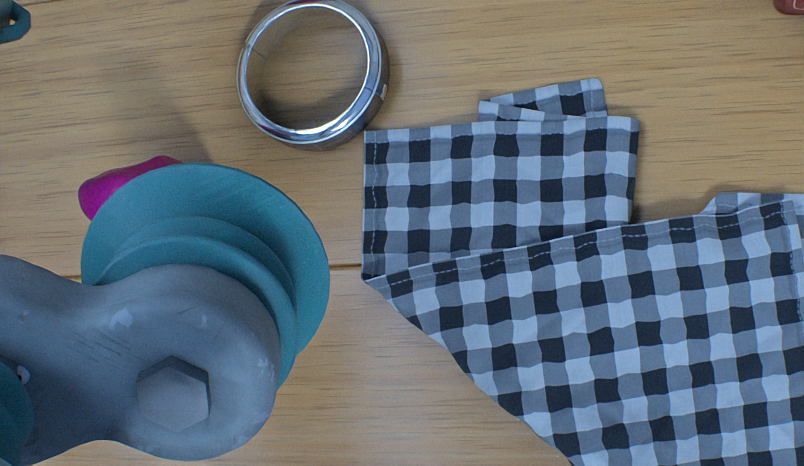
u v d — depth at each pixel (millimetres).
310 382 541
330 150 557
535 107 533
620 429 486
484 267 518
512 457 512
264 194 146
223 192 144
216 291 129
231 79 576
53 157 596
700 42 520
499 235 521
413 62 553
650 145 519
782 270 491
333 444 533
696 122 515
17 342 127
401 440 526
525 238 519
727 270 490
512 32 543
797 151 501
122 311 126
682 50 522
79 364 128
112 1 602
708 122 514
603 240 502
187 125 578
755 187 504
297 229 148
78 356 128
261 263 137
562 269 507
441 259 532
